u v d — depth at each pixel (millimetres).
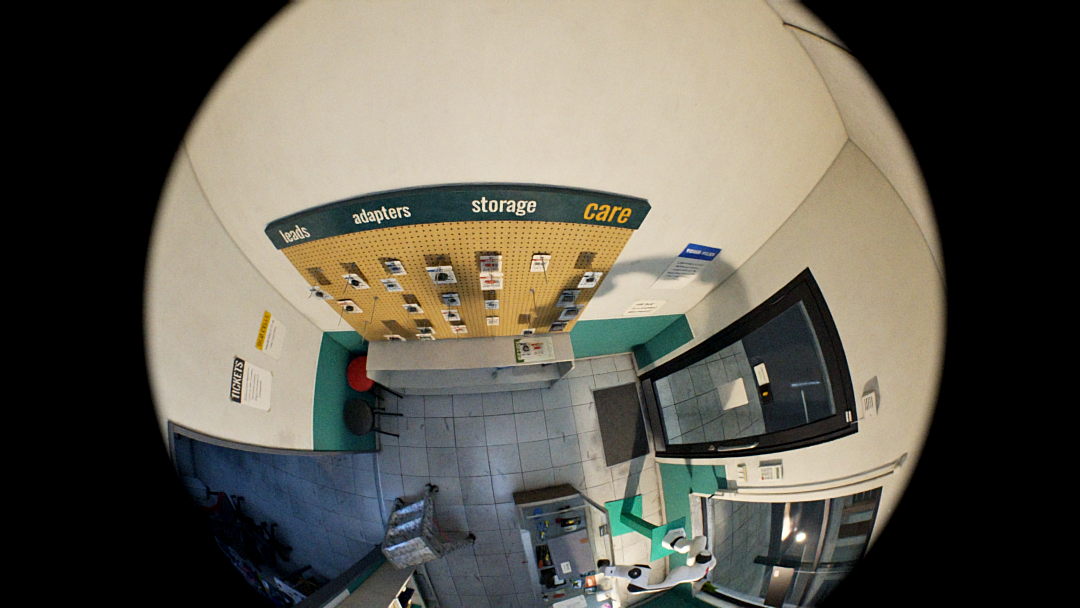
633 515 1662
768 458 862
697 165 599
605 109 448
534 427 2131
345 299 921
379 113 338
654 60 302
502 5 175
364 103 295
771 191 655
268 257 532
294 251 565
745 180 629
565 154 571
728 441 1264
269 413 536
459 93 365
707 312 1578
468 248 827
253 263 501
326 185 442
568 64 333
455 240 778
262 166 241
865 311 356
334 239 608
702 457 1485
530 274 1033
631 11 182
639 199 743
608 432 2209
